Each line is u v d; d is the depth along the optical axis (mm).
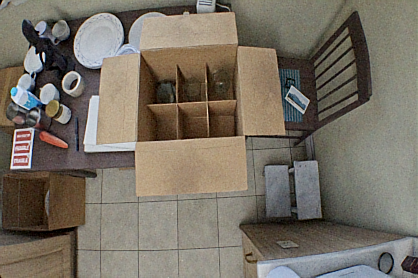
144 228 1564
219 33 751
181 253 1530
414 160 703
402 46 724
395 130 798
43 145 920
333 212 1314
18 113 874
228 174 660
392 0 739
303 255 717
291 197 1604
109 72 727
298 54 1538
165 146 666
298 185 1267
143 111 753
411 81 698
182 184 658
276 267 672
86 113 948
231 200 1602
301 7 1121
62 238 1318
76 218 1465
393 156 814
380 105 880
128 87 710
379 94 881
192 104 801
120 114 693
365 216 1001
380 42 845
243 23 1229
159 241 1547
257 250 858
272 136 1481
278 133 696
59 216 1277
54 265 1210
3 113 1188
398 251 672
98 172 1644
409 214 723
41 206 1560
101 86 719
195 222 1572
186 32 756
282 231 1200
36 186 1527
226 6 1054
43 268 1109
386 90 837
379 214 900
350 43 1063
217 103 805
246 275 1260
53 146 919
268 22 1228
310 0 1073
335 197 1289
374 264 666
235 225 1567
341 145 1210
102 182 1629
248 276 1176
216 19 778
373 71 909
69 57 995
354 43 936
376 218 919
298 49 1481
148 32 760
